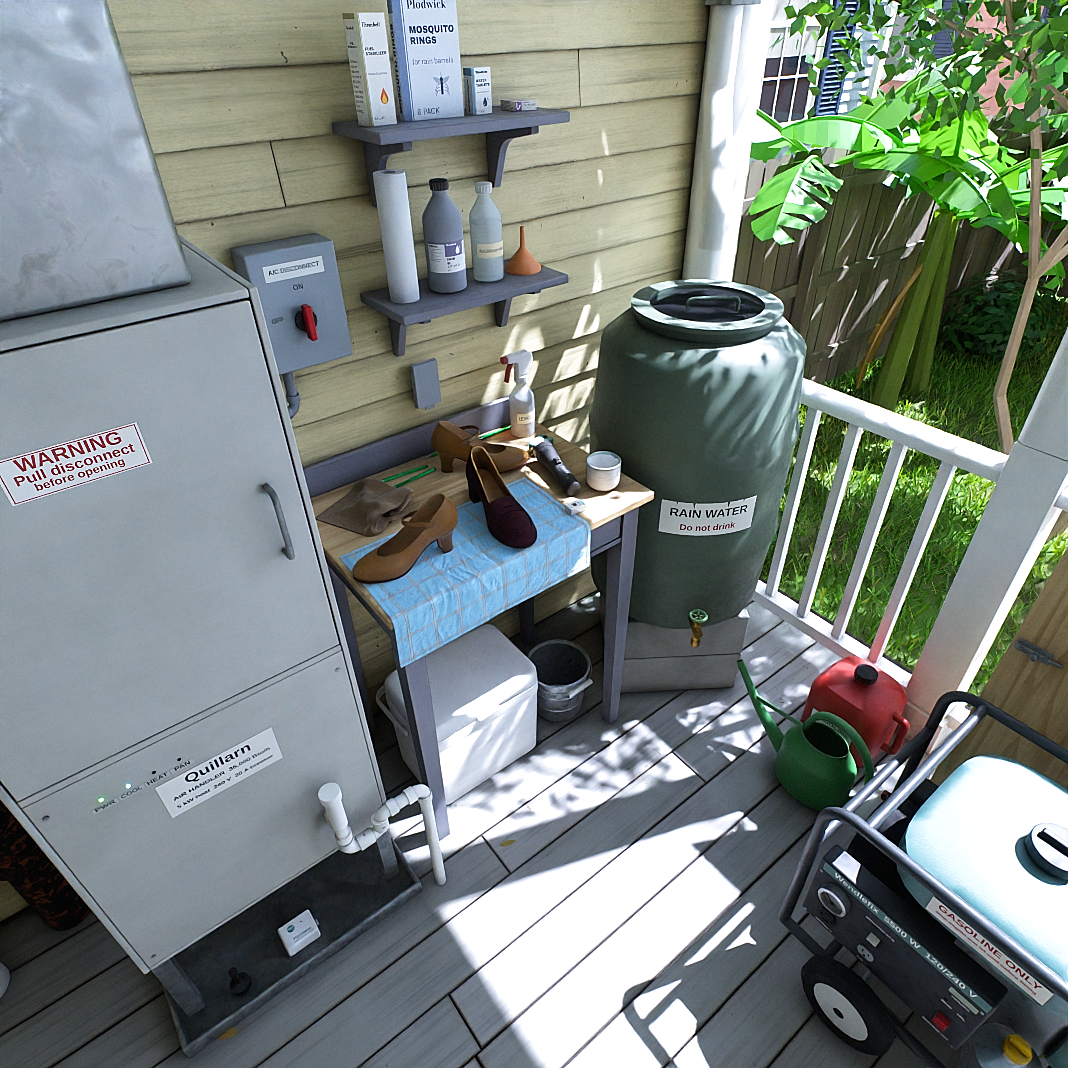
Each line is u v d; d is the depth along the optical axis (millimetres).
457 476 1769
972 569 1779
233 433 975
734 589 1987
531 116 1402
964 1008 1270
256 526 1064
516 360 1797
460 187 1603
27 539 875
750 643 2473
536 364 1990
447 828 1895
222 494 1007
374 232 1522
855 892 1388
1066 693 1646
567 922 1728
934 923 1466
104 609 978
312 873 1830
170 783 1192
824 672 2080
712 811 1960
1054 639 1638
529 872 1829
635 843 1888
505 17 1483
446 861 1856
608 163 1824
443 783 1916
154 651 1056
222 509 1017
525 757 2110
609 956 1664
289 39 1263
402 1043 1531
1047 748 1438
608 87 1712
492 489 1635
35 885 1612
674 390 1622
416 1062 1503
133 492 928
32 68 727
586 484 1730
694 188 2006
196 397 921
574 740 2156
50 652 960
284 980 1599
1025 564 1708
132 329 839
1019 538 1659
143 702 1085
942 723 2028
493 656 1980
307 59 1292
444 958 1667
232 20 1202
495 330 1849
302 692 1282
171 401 905
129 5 1114
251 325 922
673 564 1882
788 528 2268
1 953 1691
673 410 1647
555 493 1700
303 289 1402
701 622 1927
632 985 1614
